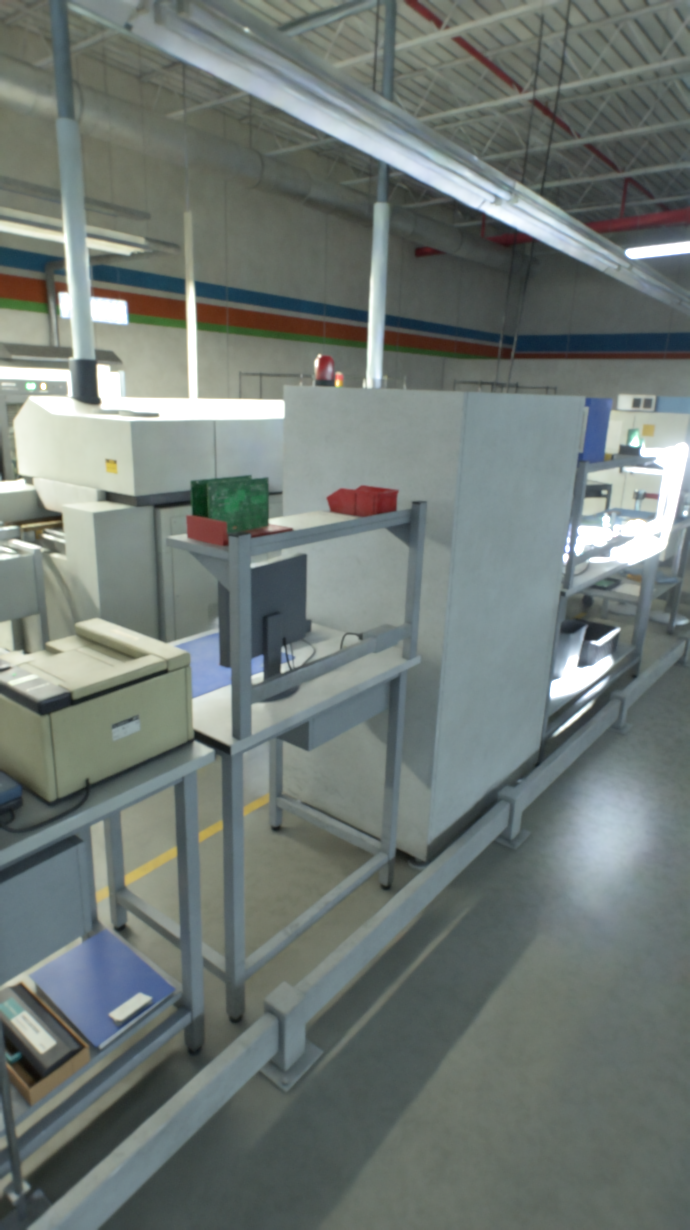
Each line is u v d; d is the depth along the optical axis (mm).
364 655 2070
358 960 2100
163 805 3042
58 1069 1602
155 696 1574
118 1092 1813
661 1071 1924
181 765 1602
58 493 3935
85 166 9250
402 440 2282
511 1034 2017
